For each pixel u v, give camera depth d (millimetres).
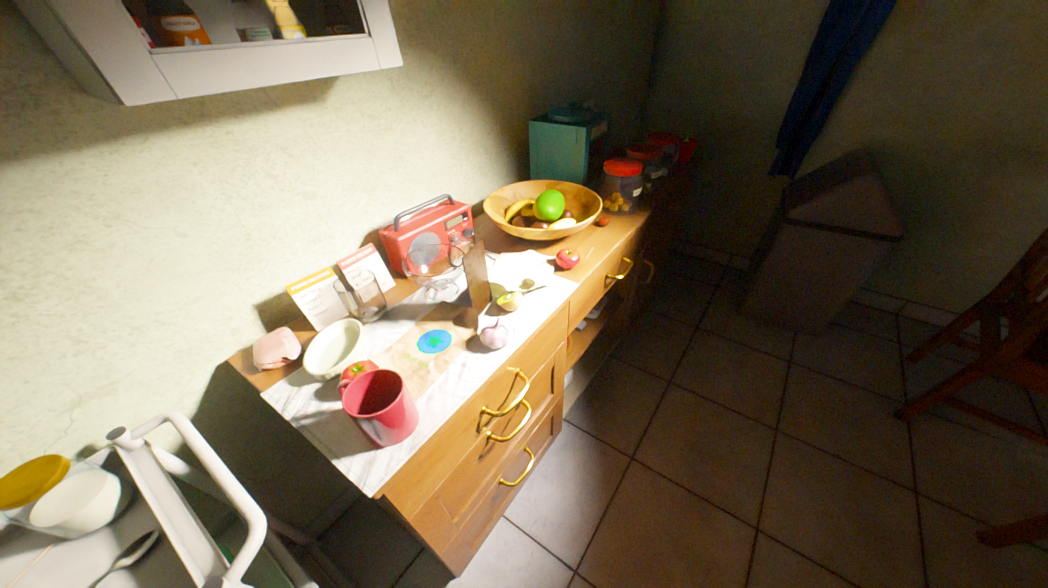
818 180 1459
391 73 740
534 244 965
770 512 1130
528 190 1090
